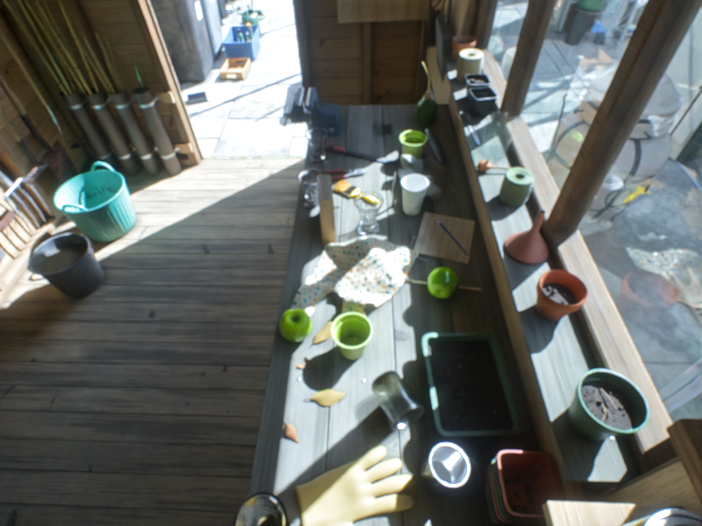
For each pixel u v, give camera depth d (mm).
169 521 1539
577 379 689
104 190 2643
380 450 814
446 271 1028
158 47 2454
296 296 1071
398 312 1048
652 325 2004
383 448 819
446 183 1383
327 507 761
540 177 1006
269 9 5293
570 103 3422
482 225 1219
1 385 1939
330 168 1468
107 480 1644
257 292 2241
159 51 2466
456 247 1182
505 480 732
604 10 3840
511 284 826
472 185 1334
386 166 1461
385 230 1247
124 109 2614
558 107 3388
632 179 2030
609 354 688
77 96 2601
